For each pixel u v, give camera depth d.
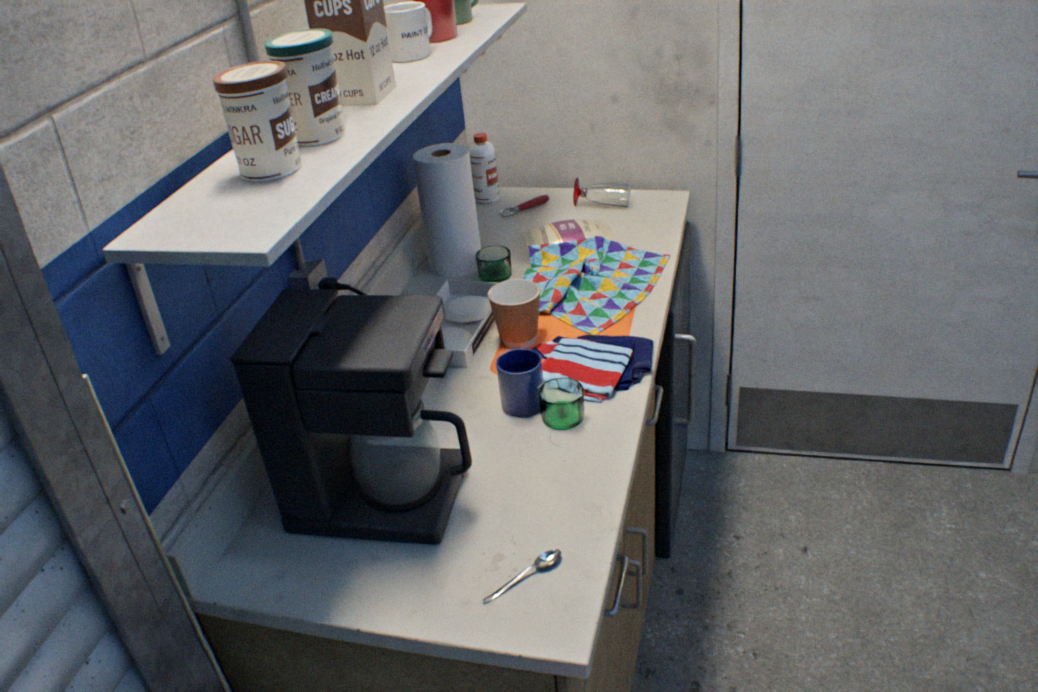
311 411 1.241
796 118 2.213
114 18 1.074
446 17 1.709
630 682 1.997
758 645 2.205
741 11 2.146
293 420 1.257
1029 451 2.553
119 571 1.034
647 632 2.282
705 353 2.669
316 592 1.289
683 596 2.370
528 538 1.345
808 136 2.231
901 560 2.381
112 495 1.018
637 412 1.579
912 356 2.494
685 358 2.424
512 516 1.389
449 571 1.303
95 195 1.074
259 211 1.086
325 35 1.215
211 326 1.349
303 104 1.236
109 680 1.056
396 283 2.001
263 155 1.150
